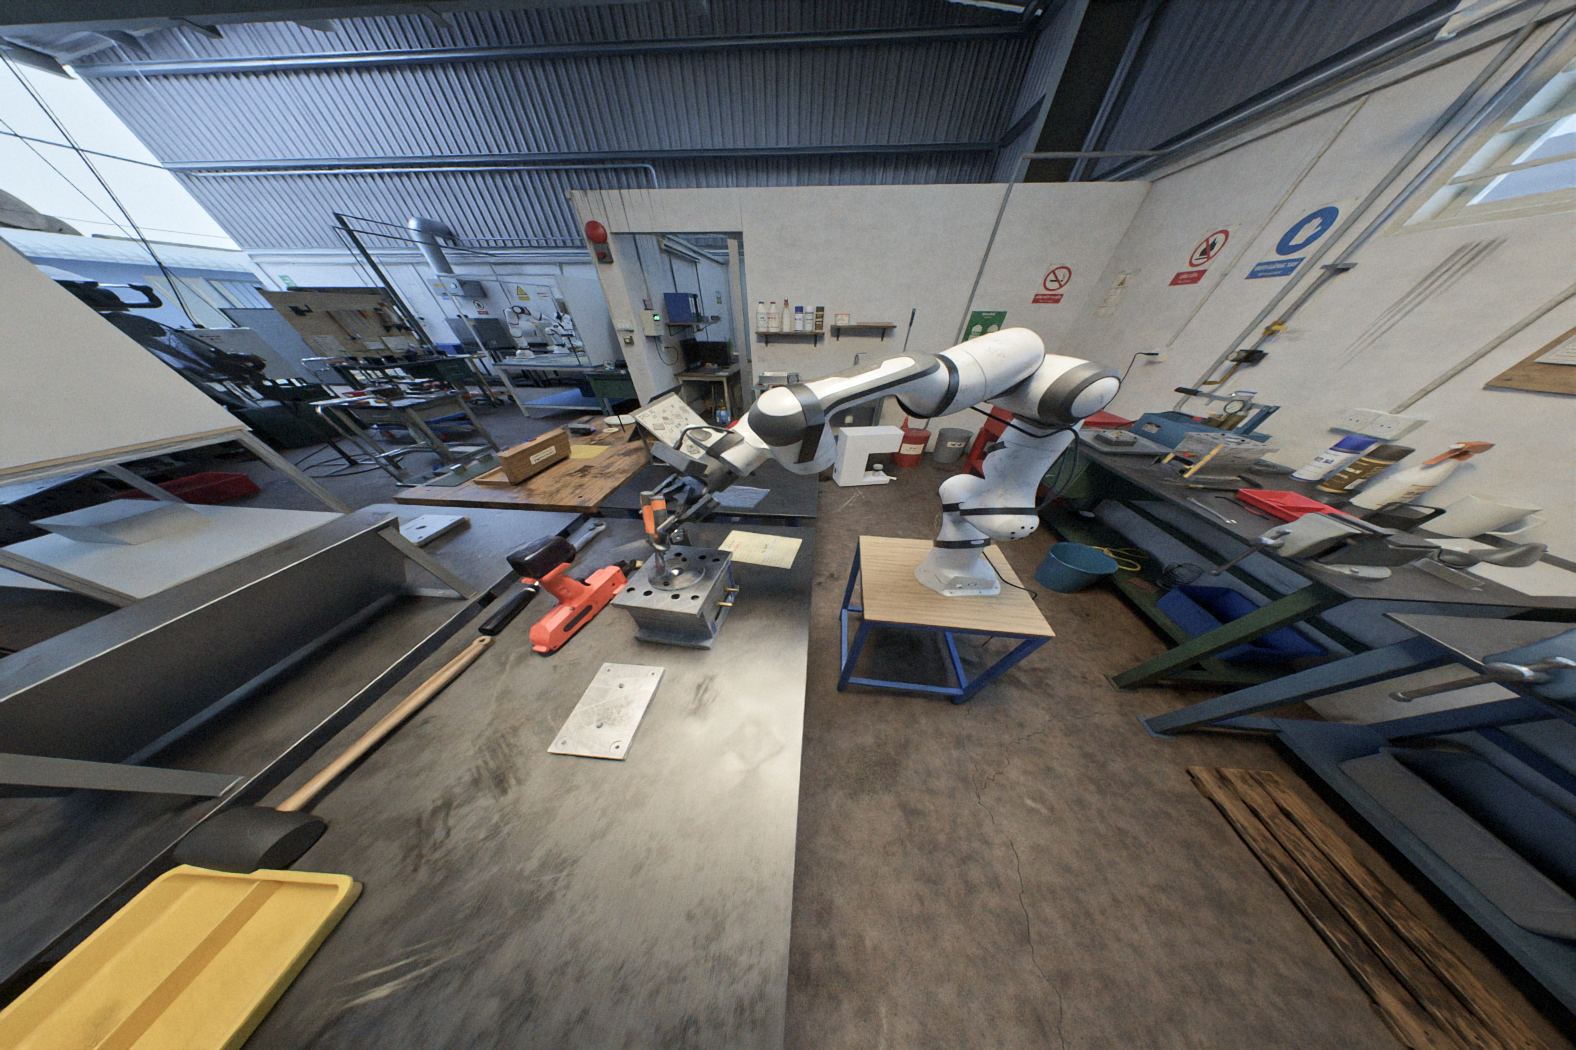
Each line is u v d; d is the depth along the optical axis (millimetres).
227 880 377
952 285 2469
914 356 422
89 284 3274
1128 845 908
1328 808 979
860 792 1005
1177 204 1871
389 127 4513
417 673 599
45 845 391
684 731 519
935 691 1161
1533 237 911
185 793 408
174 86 4393
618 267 2545
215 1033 298
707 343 4204
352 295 3798
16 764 318
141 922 345
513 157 4579
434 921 355
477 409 4943
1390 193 1153
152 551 1665
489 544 905
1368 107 1217
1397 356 1111
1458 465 941
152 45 4157
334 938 345
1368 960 725
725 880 382
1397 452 1025
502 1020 306
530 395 5806
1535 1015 690
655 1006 313
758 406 410
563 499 1127
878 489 2756
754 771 474
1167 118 2136
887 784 1022
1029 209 2148
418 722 527
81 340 1241
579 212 2320
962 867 869
